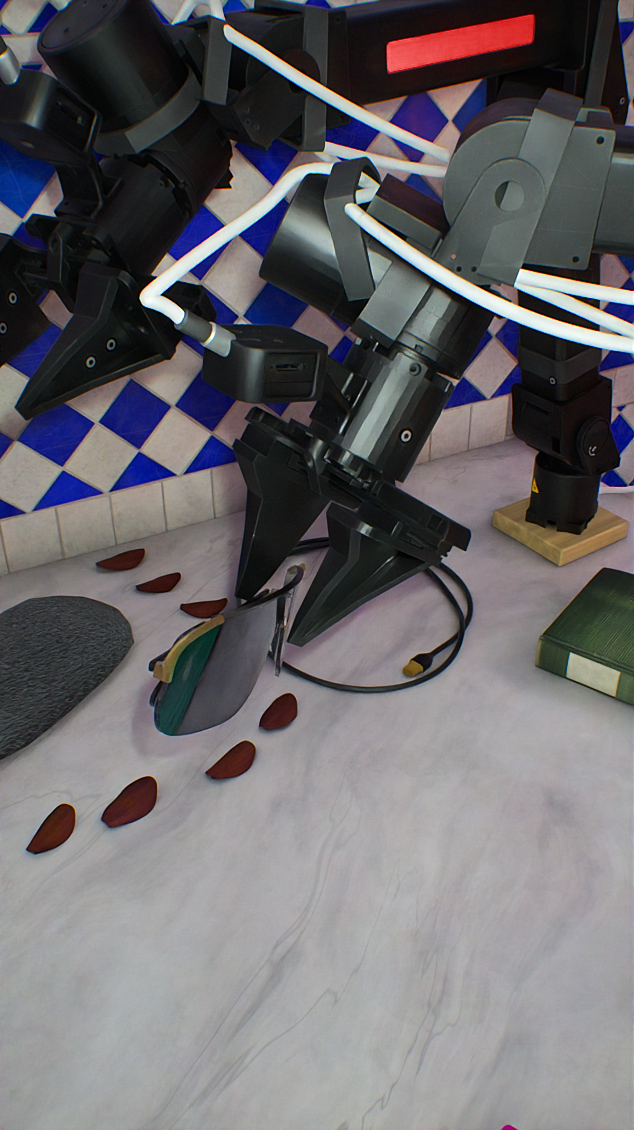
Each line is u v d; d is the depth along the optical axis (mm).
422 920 610
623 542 964
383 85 614
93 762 723
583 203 452
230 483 997
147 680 799
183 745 737
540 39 668
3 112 478
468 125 488
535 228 462
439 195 955
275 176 868
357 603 524
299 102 575
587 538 935
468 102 921
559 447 889
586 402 861
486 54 648
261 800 692
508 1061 536
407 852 653
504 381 1105
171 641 840
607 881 633
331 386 489
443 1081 527
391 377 500
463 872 640
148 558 946
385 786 702
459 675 801
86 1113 514
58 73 526
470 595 885
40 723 745
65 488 914
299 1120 511
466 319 499
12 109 476
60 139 487
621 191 450
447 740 740
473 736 743
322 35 568
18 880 637
